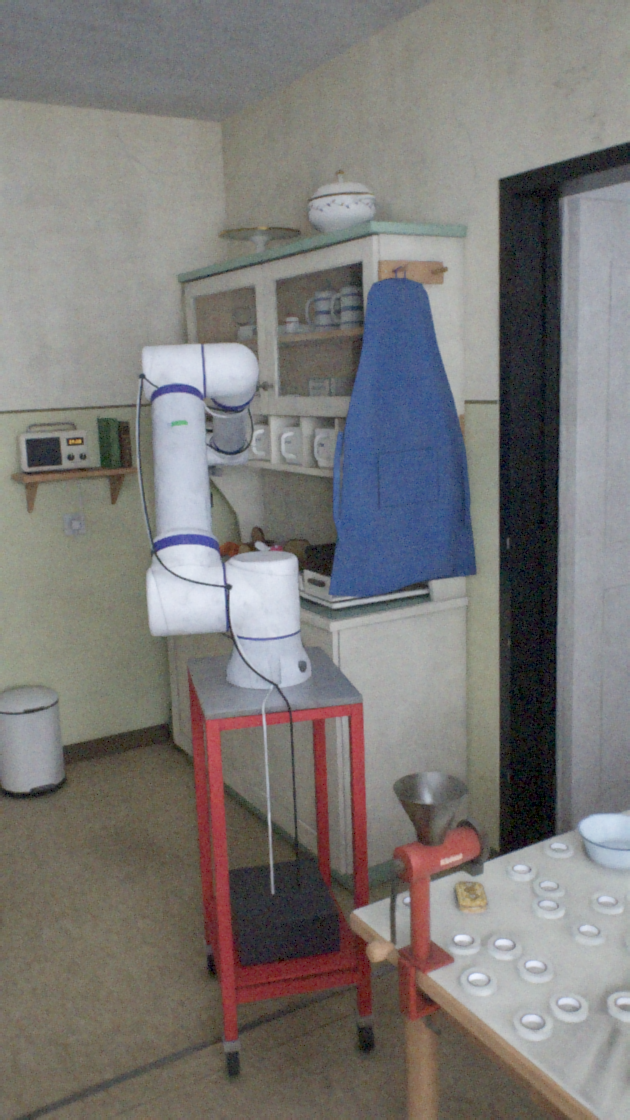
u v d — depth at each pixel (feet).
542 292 8.702
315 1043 7.445
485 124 8.577
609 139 7.429
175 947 8.776
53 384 12.296
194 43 9.831
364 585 8.750
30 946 8.879
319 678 7.232
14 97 11.430
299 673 7.111
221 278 11.207
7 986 8.299
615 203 8.862
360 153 10.261
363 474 8.570
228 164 12.874
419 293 8.638
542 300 8.716
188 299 12.077
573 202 8.687
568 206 8.727
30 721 11.915
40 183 11.857
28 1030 7.722
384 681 9.304
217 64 10.515
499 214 8.519
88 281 12.330
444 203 9.193
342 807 9.281
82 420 12.550
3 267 11.781
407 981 4.242
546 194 8.409
